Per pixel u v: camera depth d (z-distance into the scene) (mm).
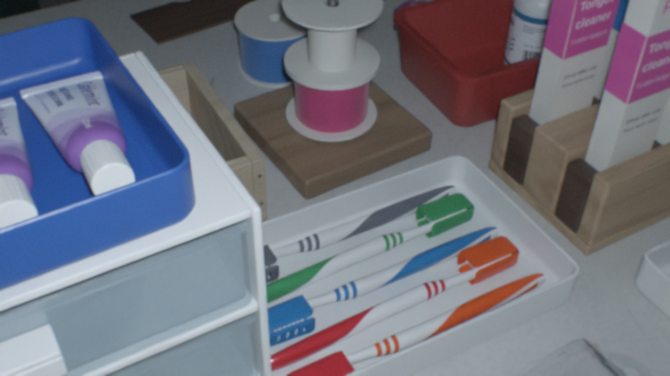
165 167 322
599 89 571
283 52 656
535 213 562
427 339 445
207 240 378
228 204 315
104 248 291
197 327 340
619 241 543
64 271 288
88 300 350
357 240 536
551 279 510
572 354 473
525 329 486
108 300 350
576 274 482
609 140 499
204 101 576
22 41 359
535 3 635
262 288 342
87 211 277
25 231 268
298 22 528
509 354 472
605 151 505
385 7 777
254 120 605
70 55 375
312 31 550
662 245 501
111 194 278
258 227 319
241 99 662
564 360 469
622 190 503
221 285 357
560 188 535
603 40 521
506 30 721
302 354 457
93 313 345
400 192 559
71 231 278
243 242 338
